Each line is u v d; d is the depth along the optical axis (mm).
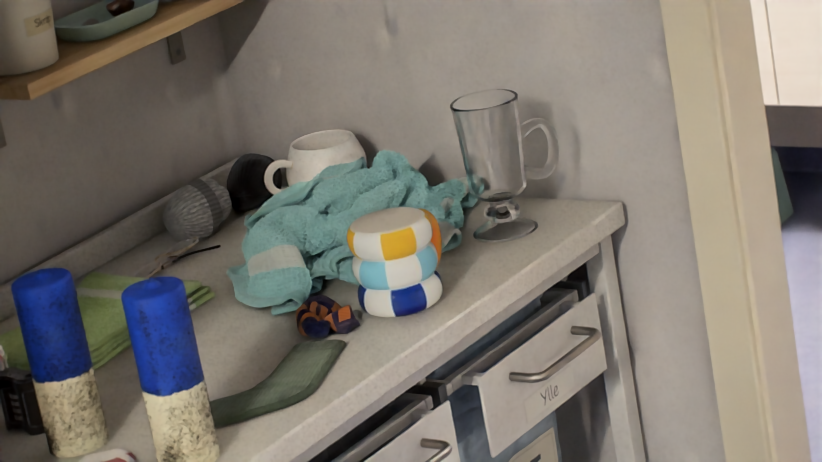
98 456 2279
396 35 2852
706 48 2598
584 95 2727
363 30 2878
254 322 2576
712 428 2789
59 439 2309
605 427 2880
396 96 2885
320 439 2312
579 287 2772
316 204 2674
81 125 2844
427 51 2834
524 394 2629
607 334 2784
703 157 2650
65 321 2275
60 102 2815
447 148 2868
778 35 4901
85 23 2746
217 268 2767
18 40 2627
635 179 2727
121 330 2554
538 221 2721
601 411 2875
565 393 2695
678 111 2647
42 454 2333
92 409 2308
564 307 2736
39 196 2795
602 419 2879
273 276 2597
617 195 2750
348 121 2942
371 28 2870
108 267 2842
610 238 2761
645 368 2814
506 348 2658
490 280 2568
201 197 2858
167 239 2903
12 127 2755
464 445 2657
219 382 2429
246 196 2918
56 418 2301
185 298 2200
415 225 2490
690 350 2768
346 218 2635
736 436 2758
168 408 2209
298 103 2979
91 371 2308
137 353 2204
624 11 2656
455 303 2521
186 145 2994
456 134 2853
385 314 2508
